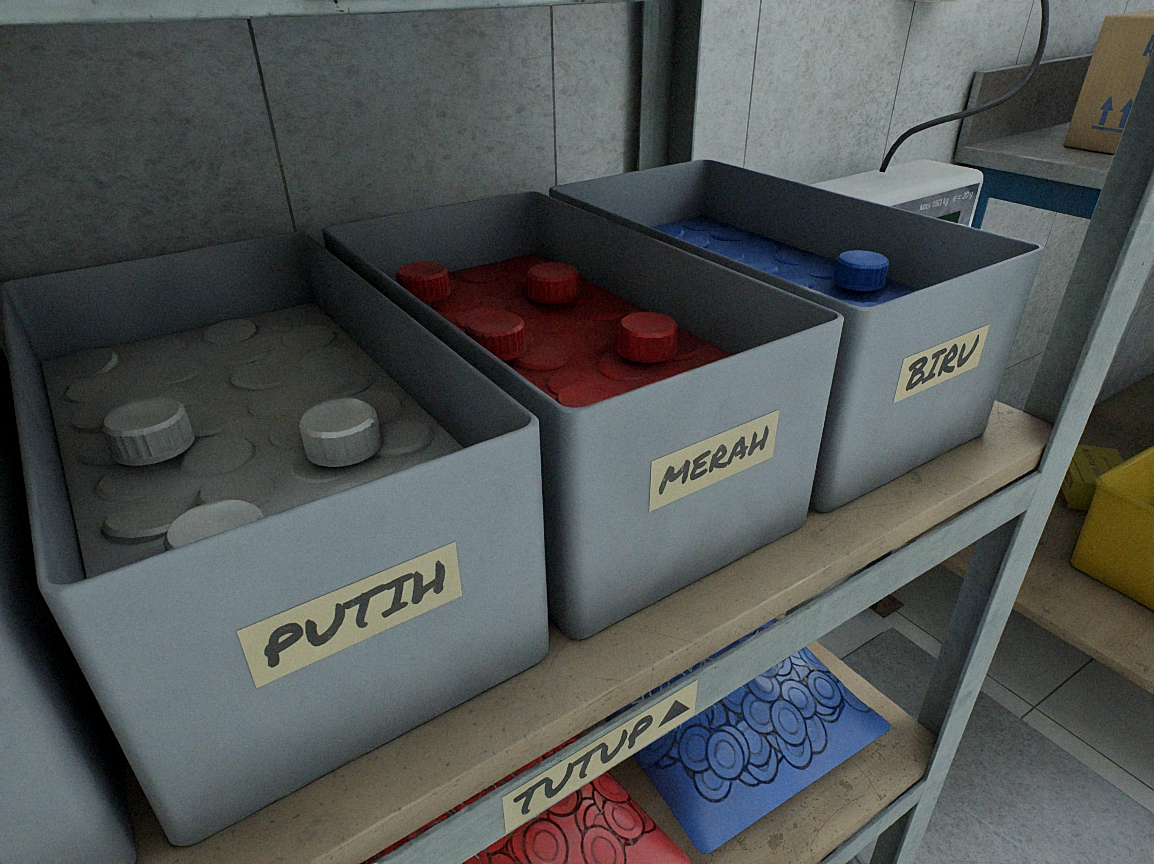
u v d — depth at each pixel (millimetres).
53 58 496
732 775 618
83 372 436
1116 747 1241
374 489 263
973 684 652
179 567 235
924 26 933
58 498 309
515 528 310
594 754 355
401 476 267
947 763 717
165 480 348
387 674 306
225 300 494
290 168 601
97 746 284
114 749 315
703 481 368
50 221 531
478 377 329
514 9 645
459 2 176
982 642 614
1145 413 1723
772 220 626
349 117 609
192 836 286
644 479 343
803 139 902
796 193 598
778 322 414
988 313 454
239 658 263
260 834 294
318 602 270
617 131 753
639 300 513
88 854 264
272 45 559
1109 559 1241
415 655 310
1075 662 1386
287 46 564
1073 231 1382
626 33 713
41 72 495
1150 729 1269
